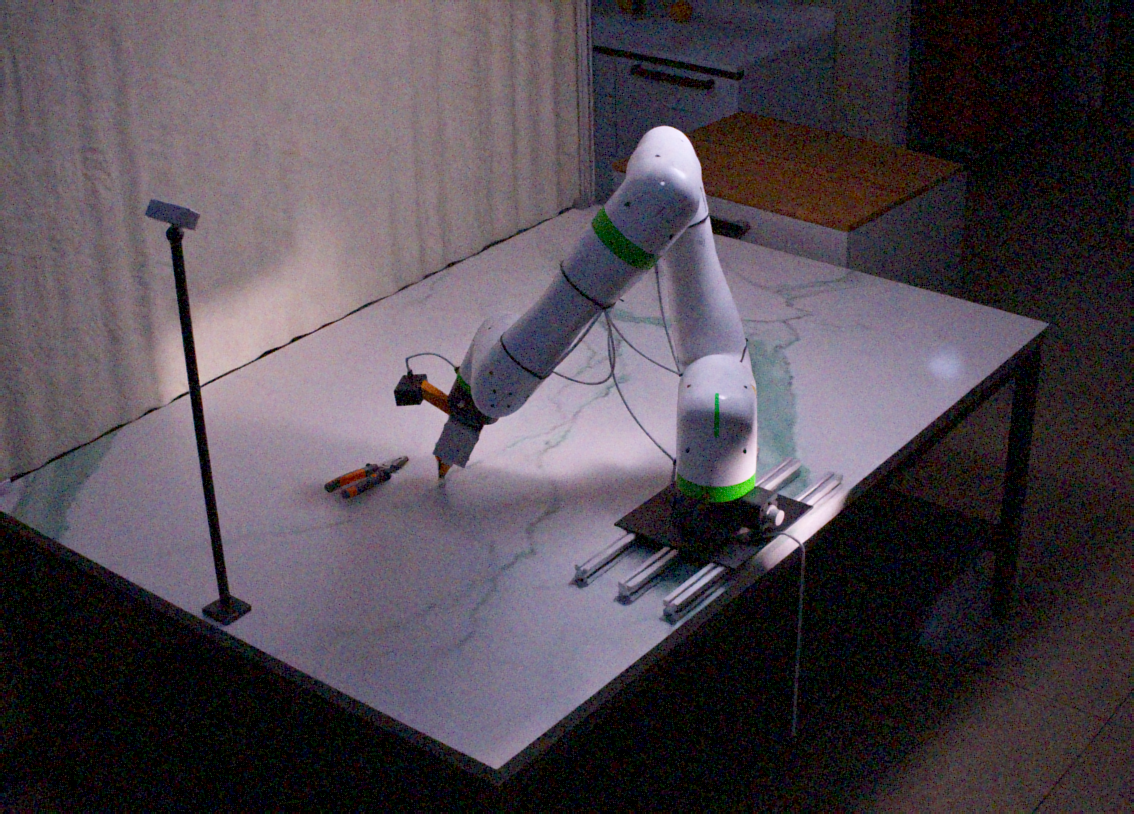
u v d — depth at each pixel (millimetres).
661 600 2846
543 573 2928
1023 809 3479
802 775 3616
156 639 3842
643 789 3240
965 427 4978
